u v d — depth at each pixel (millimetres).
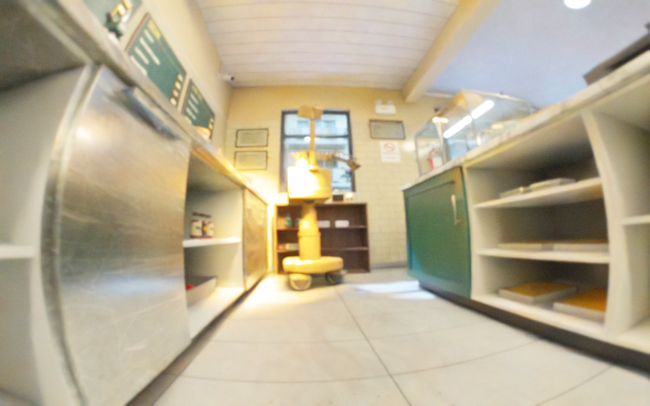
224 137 3059
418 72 2791
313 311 1313
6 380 178
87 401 215
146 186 517
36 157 261
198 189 1514
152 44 1194
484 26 1902
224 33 2125
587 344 469
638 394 193
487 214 1132
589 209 928
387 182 3130
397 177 3151
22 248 217
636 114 433
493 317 964
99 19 702
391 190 3115
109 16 648
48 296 238
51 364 206
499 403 371
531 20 1642
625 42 1412
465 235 1144
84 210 323
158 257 553
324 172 2062
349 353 773
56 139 270
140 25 1014
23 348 203
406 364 657
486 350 662
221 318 1145
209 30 2044
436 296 1476
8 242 234
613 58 351
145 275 486
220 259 1491
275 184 3035
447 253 1318
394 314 1195
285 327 1055
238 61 2652
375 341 868
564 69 2309
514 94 3199
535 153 904
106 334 320
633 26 1130
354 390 531
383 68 2886
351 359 725
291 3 1783
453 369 582
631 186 446
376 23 2064
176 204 669
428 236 1556
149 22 1083
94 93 316
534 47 2051
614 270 420
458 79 3004
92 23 237
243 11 1836
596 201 886
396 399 470
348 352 782
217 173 1135
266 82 3180
